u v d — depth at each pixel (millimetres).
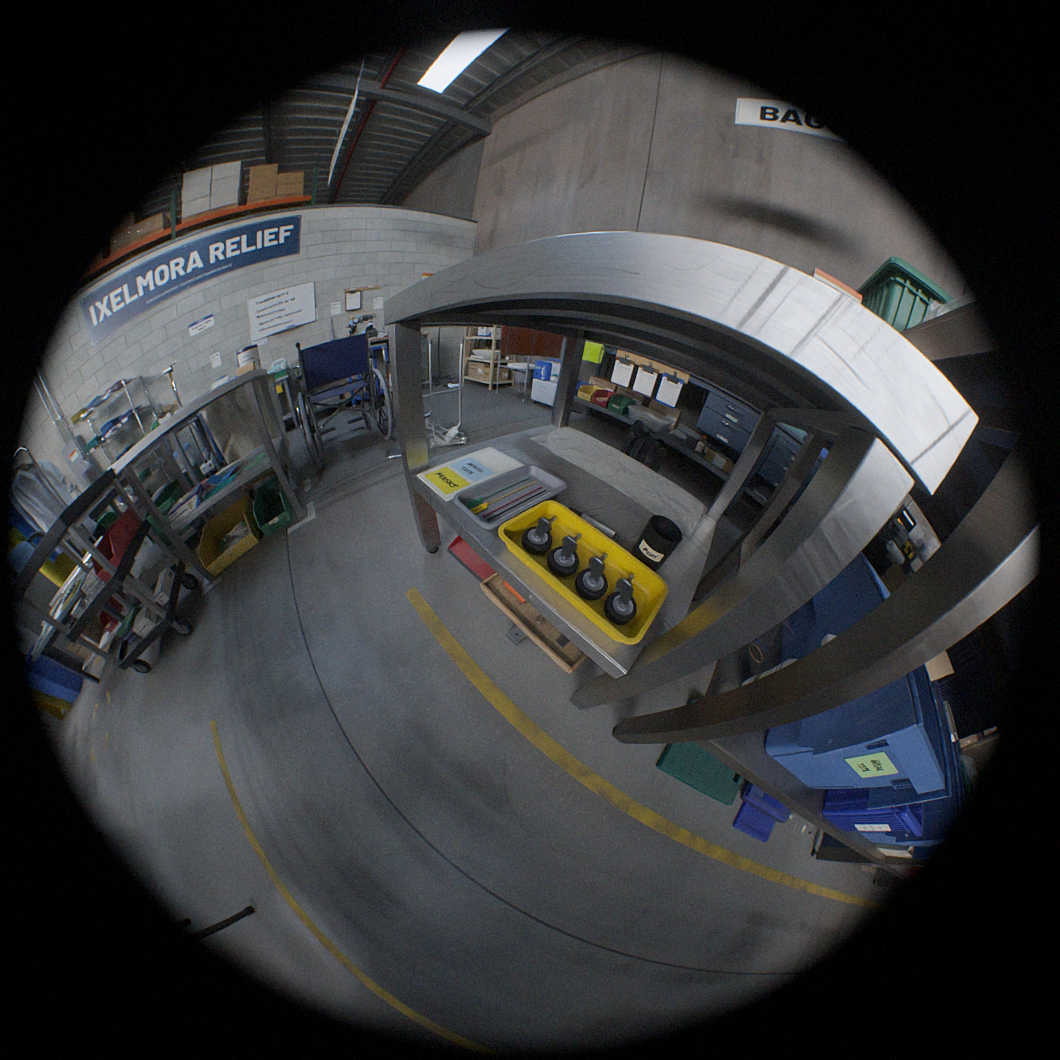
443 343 3087
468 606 827
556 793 430
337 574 820
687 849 215
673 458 2119
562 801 411
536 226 1253
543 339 727
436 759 468
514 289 155
